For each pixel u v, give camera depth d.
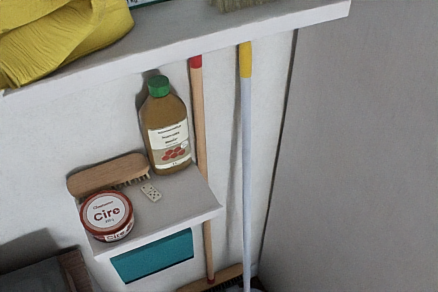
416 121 0.635
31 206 0.907
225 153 1.095
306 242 1.229
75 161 0.869
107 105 0.799
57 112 0.754
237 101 0.964
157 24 0.553
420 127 0.632
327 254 1.123
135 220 0.850
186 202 0.879
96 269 1.245
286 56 0.924
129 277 1.188
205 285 1.648
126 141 0.896
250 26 0.536
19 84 0.453
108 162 0.901
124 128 0.865
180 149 0.877
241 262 1.735
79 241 1.093
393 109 0.677
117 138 0.877
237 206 1.342
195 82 0.817
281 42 0.884
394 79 0.648
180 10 0.577
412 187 0.700
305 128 0.986
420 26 0.552
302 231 1.228
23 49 0.469
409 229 0.747
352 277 1.031
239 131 1.052
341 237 1.014
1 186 0.819
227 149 1.086
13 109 0.463
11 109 0.461
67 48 0.469
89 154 0.873
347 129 0.827
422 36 0.556
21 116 0.721
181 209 0.868
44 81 0.460
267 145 1.157
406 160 0.692
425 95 0.596
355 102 0.769
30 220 0.940
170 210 0.866
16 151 0.773
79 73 0.471
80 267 1.045
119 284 1.391
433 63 0.557
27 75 0.459
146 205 0.874
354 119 0.792
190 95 0.882
